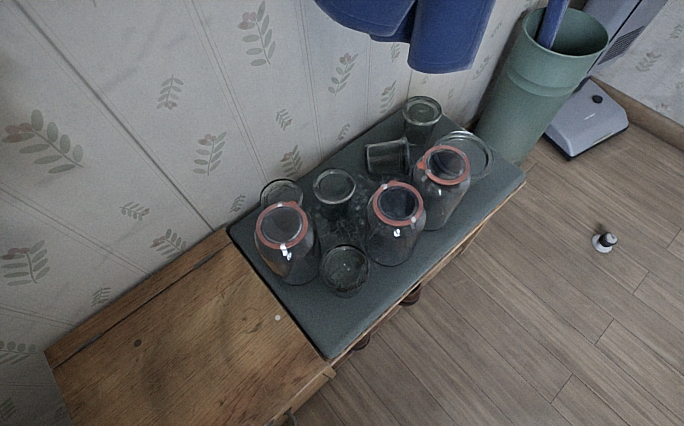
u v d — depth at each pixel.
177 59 0.381
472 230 0.648
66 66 0.316
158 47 0.359
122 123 0.387
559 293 1.004
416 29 0.428
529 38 0.825
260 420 0.478
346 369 0.913
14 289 0.437
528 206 1.146
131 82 0.364
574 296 0.999
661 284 1.012
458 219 0.623
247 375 0.506
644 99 1.260
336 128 0.688
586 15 0.870
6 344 0.489
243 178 0.597
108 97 0.359
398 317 0.976
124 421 0.480
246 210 0.669
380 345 0.941
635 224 1.109
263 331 0.536
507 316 0.974
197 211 0.574
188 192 0.530
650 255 1.057
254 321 0.544
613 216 1.124
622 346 0.931
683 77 1.137
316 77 0.550
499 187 0.655
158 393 0.496
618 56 1.115
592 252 1.064
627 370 0.903
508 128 1.030
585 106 1.258
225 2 0.374
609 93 1.326
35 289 0.459
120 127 0.389
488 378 0.898
